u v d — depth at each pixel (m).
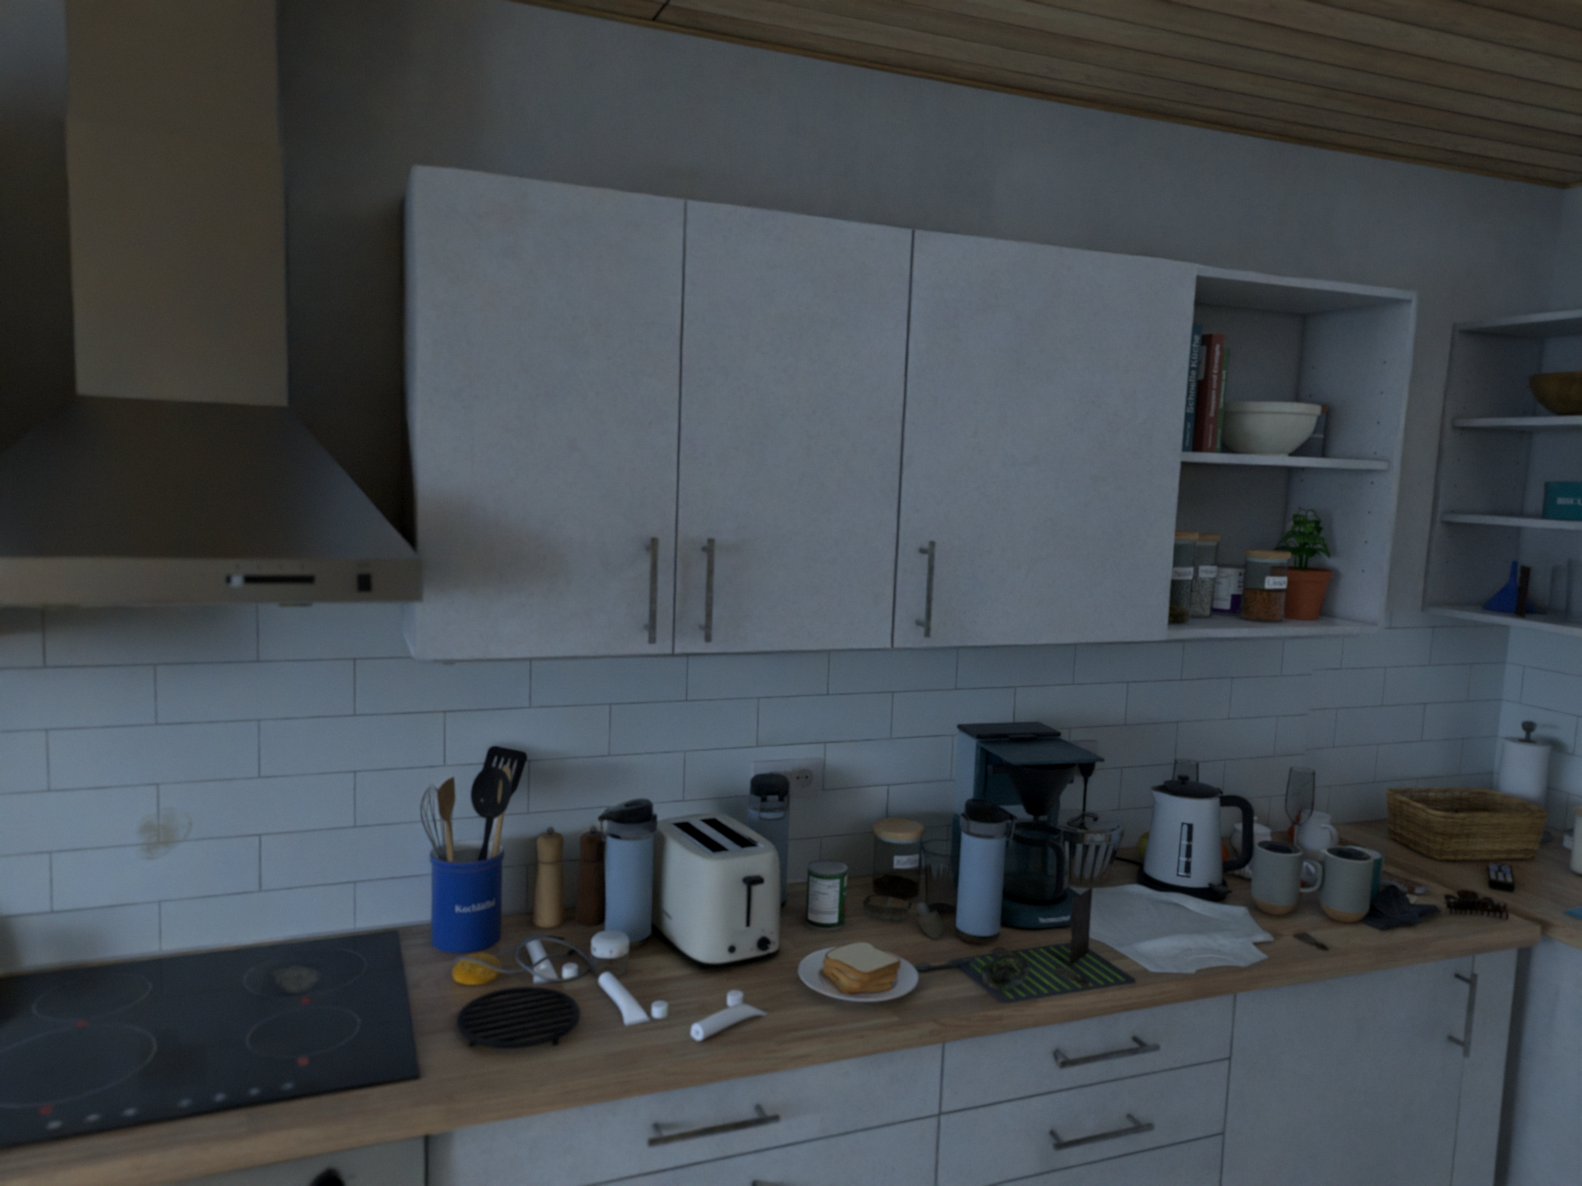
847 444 1.951
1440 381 2.891
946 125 2.306
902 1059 1.848
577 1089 1.604
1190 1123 2.097
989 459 2.058
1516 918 2.360
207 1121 1.481
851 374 1.937
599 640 1.832
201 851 1.953
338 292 1.932
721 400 1.858
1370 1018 2.237
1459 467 2.924
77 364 1.587
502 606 1.769
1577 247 2.933
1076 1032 1.974
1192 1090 2.089
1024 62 2.184
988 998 1.896
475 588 1.750
